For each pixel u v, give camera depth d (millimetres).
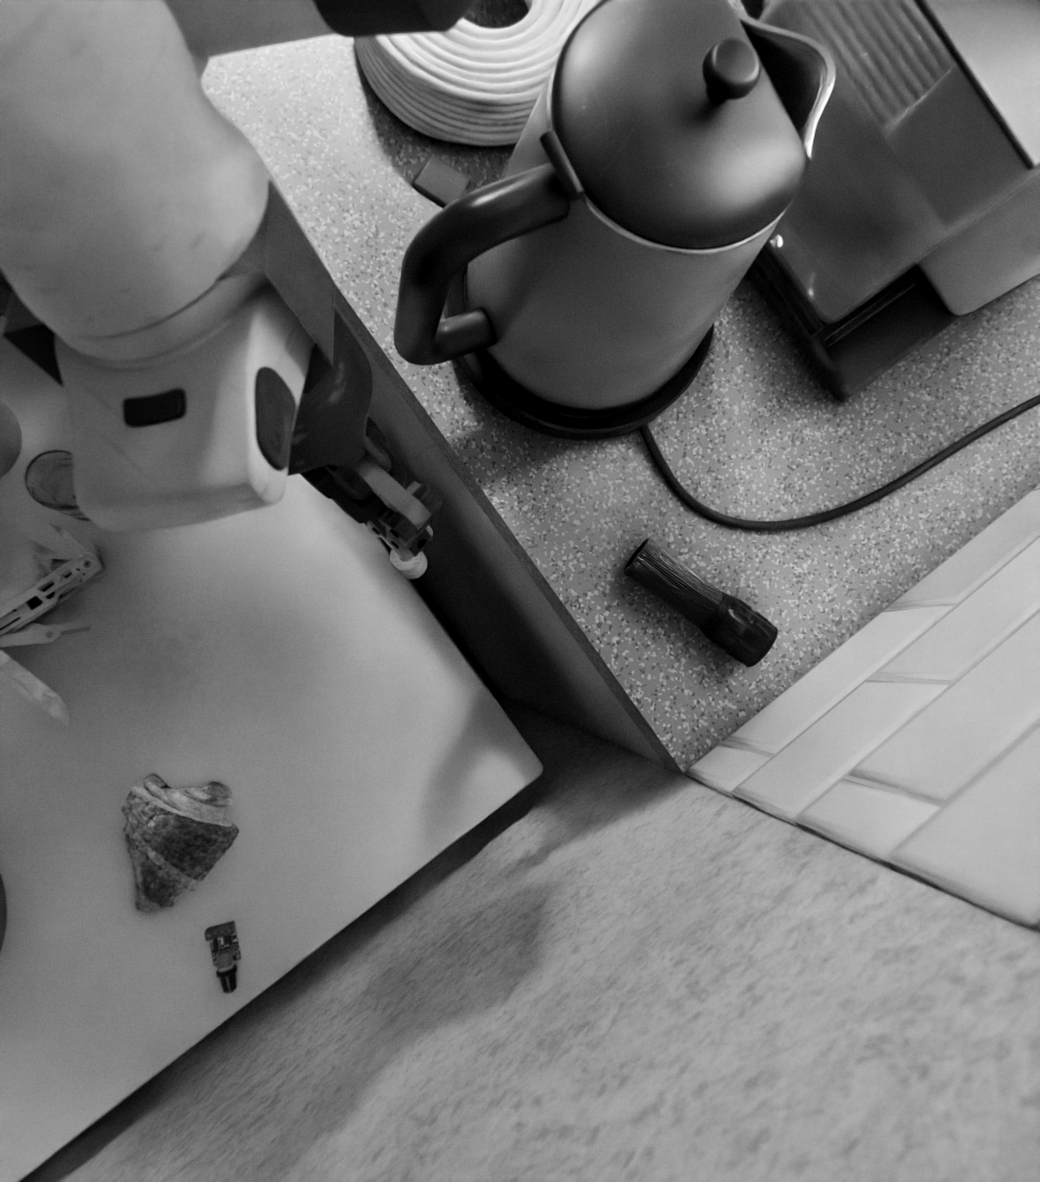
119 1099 627
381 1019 521
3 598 641
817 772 431
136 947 637
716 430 584
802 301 559
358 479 357
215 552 671
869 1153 225
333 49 557
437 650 696
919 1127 223
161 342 258
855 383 574
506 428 557
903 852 325
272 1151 454
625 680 557
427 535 454
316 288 287
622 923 432
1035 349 635
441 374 552
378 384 635
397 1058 458
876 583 596
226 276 252
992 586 504
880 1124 231
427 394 550
